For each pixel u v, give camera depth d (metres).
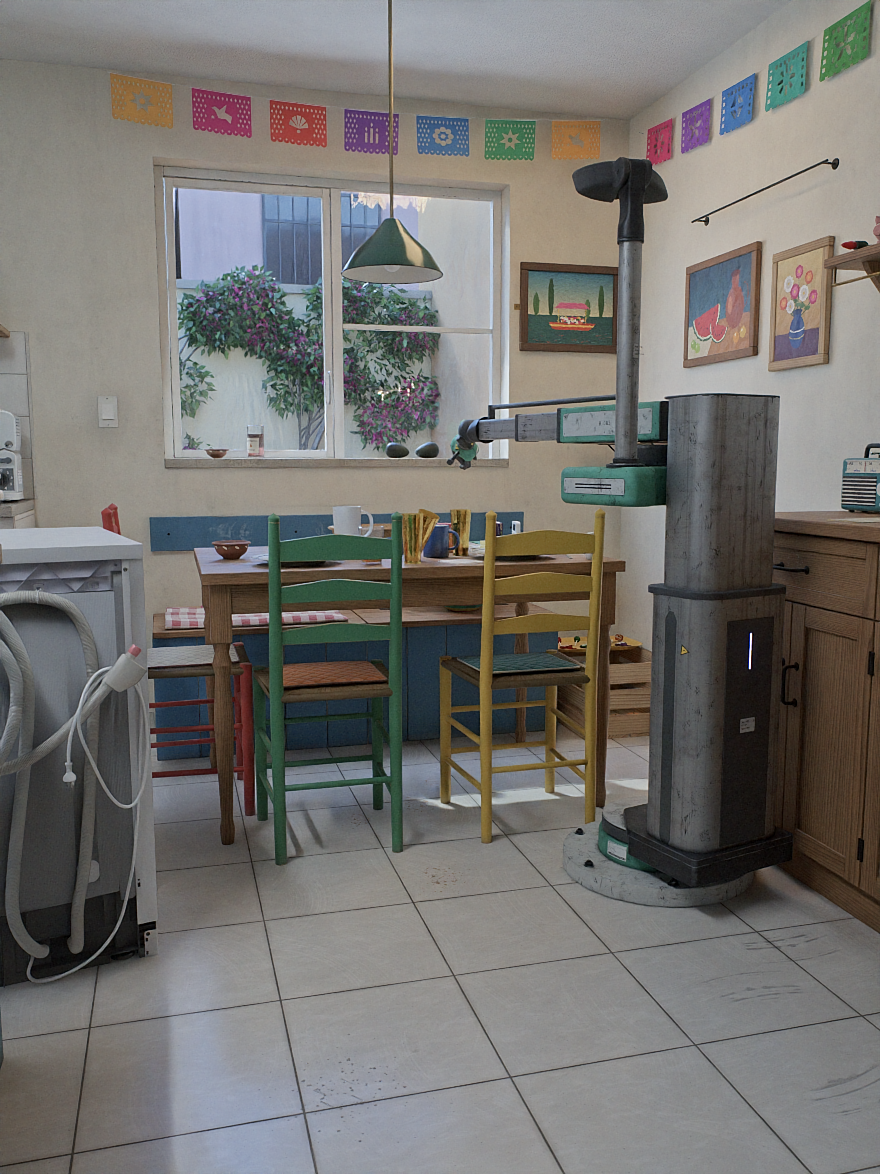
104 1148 1.512
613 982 1.992
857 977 2.011
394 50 3.370
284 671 2.727
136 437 3.709
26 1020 1.859
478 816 2.925
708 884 2.341
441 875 2.508
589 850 2.547
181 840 2.742
